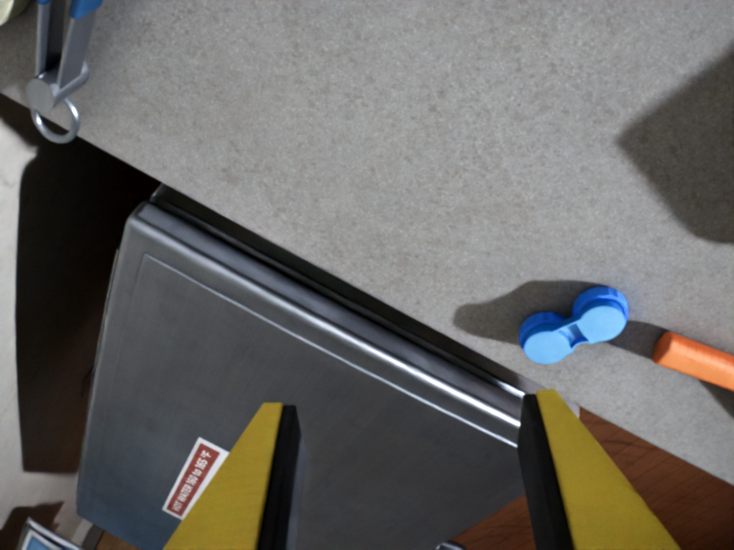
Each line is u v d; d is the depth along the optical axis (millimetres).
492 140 259
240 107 278
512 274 300
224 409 550
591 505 69
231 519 72
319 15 242
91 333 1104
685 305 285
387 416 497
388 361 460
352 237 310
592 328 291
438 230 295
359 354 461
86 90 291
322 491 602
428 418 487
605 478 72
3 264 579
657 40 213
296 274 482
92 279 945
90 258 882
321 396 501
